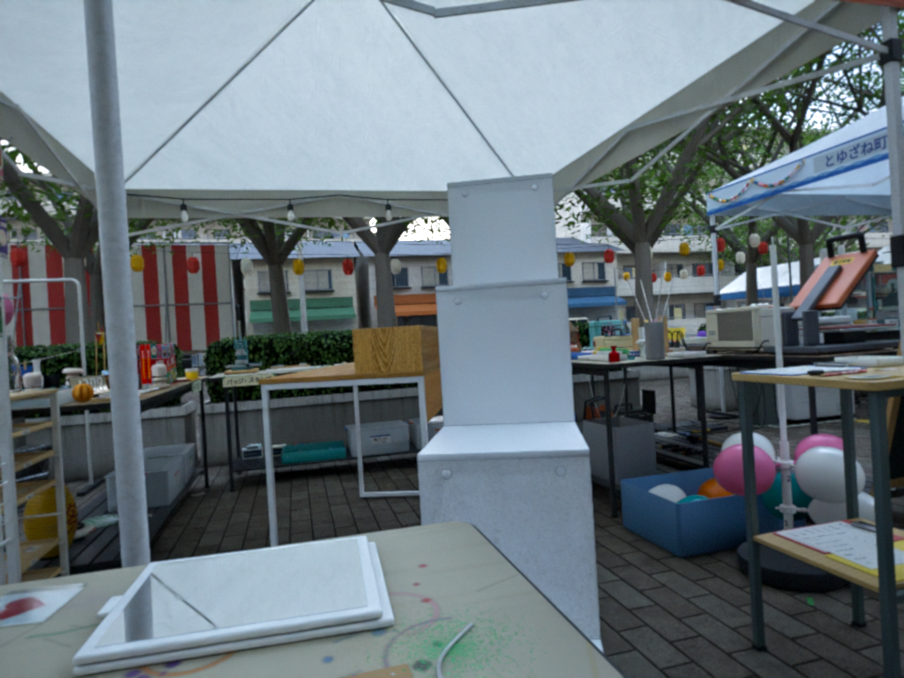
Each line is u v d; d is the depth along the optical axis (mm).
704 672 1439
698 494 2539
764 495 2105
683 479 2604
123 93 2880
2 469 1525
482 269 1648
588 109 3277
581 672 269
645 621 1703
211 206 4141
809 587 1813
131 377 575
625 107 3155
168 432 4292
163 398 2612
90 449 3863
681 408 5923
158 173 3923
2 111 2462
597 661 277
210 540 2665
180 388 2789
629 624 1692
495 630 310
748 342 2676
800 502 2015
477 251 1649
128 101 2981
